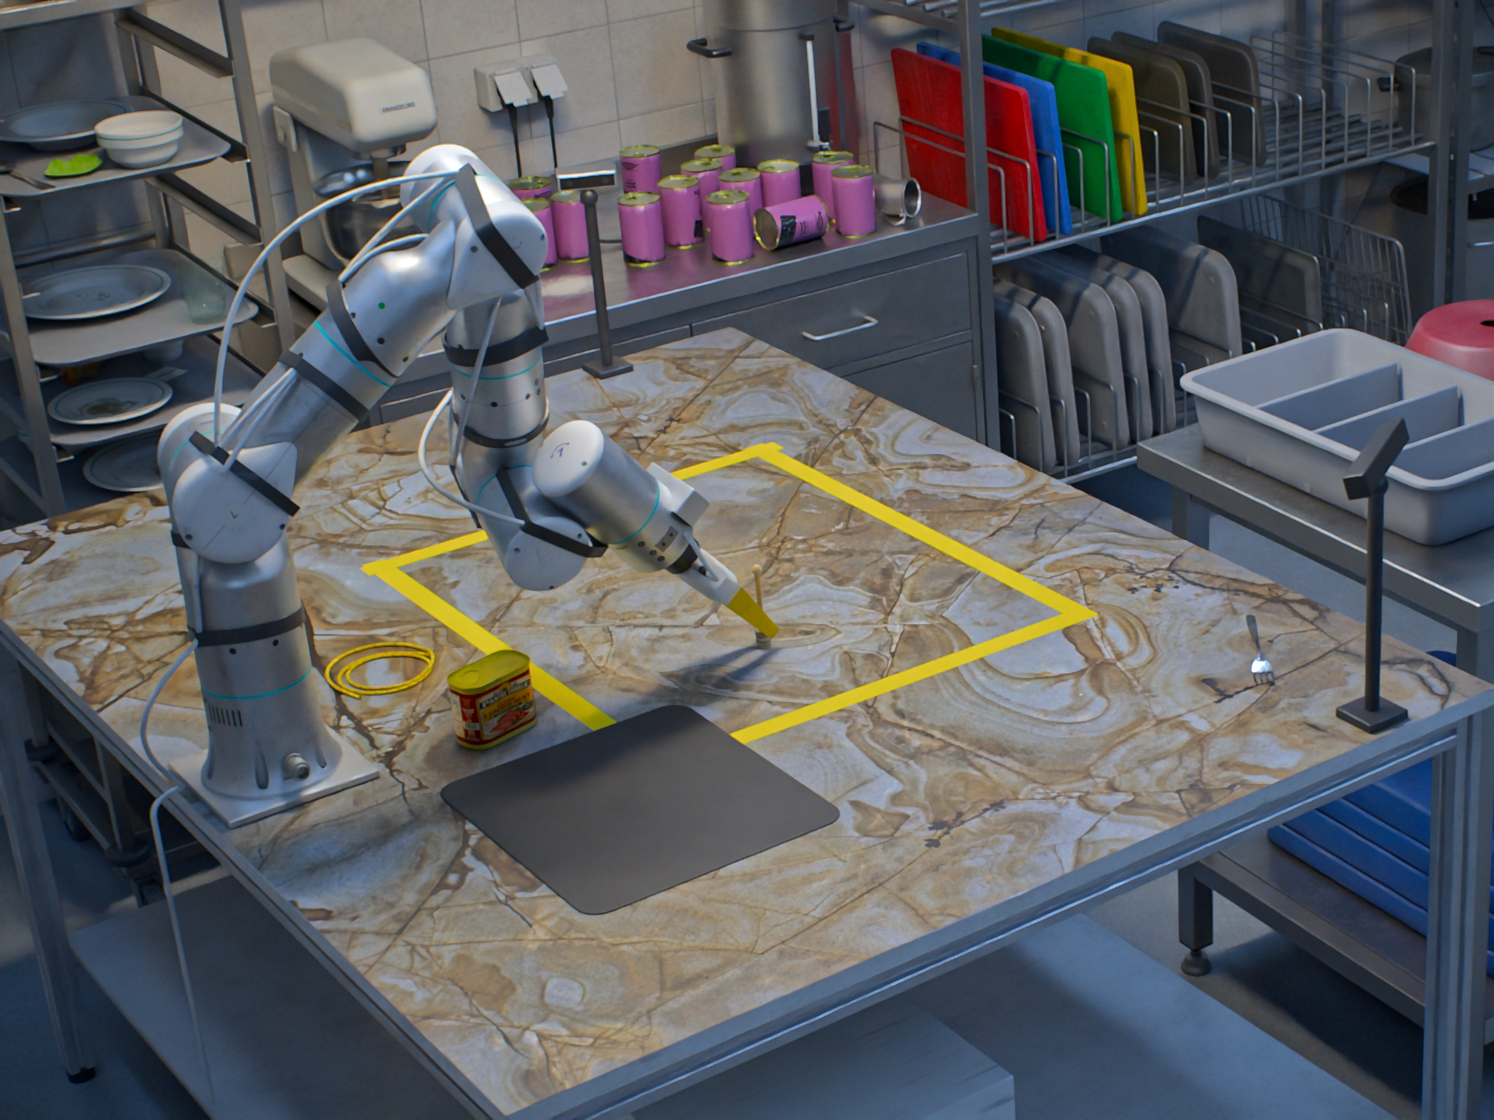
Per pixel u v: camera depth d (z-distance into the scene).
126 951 4.058
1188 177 5.467
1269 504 3.710
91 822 4.577
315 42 4.765
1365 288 6.385
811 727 3.210
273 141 4.784
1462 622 3.437
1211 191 5.470
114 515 3.887
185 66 4.652
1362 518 3.654
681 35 5.160
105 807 4.938
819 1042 3.298
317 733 3.134
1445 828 3.304
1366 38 6.122
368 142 4.365
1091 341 5.439
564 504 3.109
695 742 3.188
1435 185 5.716
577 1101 2.597
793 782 3.091
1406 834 3.911
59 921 4.051
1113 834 2.956
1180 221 6.000
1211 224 5.908
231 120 4.729
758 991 2.717
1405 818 3.893
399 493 3.908
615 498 3.117
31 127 4.317
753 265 4.730
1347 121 5.531
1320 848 4.094
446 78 4.925
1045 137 5.159
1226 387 3.916
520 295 3.028
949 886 2.877
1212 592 3.484
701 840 2.985
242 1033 3.848
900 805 3.035
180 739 3.262
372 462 4.018
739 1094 3.211
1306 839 4.118
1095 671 3.303
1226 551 5.684
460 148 2.992
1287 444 3.725
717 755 3.157
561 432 3.127
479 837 3.018
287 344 4.292
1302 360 3.986
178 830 4.850
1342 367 4.020
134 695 3.373
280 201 4.829
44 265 4.633
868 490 3.833
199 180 4.733
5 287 4.014
